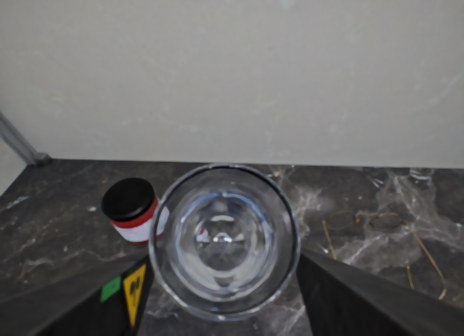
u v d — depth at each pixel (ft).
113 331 0.243
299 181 1.314
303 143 1.278
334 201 1.218
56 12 0.874
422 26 0.835
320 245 1.062
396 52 0.904
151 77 1.045
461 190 1.240
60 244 1.103
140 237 1.024
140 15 0.864
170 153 1.402
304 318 0.875
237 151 1.355
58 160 1.488
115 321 0.247
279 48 0.920
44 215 1.214
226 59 0.965
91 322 0.203
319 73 0.984
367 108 1.094
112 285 0.237
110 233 1.134
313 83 1.019
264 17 0.844
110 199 0.953
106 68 1.026
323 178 1.323
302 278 0.355
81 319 0.189
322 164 1.391
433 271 0.972
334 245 1.060
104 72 1.041
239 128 1.229
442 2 0.780
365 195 1.237
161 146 1.363
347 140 1.244
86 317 0.195
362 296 0.199
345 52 0.916
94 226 1.162
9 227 1.173
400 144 1.241
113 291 0.239
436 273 0.966
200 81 1.045
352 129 1.188
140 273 0.315
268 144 1.300
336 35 0.873
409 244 1.052
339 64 0.951
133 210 0.914
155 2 0.831
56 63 1.024
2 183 1.319
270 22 0.855
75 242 1.108
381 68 0.953
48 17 0.888
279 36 0.888
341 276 0.248
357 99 1.062
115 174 1.392
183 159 1.434
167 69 1.012
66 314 0.171
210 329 0.860
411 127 1.157
